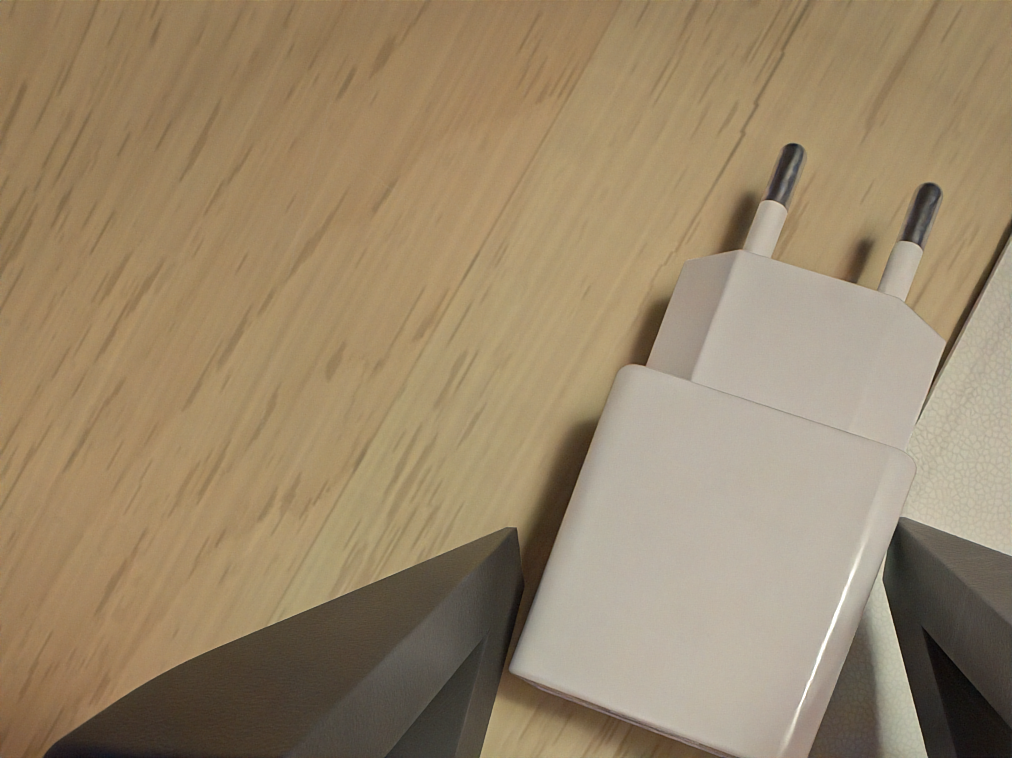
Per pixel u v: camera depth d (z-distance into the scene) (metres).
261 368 0.154
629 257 0.152
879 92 0.151
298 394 0.154
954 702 0.120
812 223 0.152
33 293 0.155
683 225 0.152
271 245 0.153
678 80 0.151
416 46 0.152
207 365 0.154
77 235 0.154
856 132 0.151
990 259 0.151
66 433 0.155
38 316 0.155
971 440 0.148
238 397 0.154
